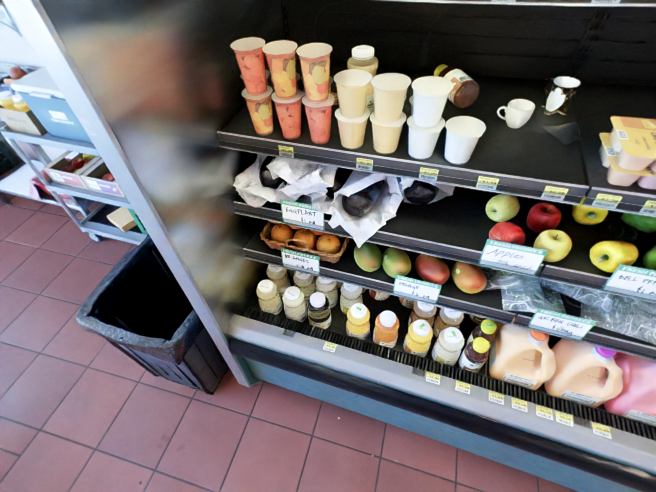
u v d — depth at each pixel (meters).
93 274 2.352
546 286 1.116
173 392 1.822
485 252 0.971
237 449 1.638
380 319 1.252
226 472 1.581
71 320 2.132
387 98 0.795
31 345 2.040
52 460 1.655
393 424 1.523
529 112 0.908
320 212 1.072
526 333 1.145
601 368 1.101
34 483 1.602
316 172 0.969
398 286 1.165
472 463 1.557
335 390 1.457
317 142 0.952
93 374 1.907
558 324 1.048
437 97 0.761
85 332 2.074
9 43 2.121
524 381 1.190
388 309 1.465
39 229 2.656
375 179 1.032
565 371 1.119
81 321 1.396
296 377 1.499
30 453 1.680
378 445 1.617
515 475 1.523
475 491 1.493
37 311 2.187
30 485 1.598
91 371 1.919
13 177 2.738
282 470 1.574
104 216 2.484
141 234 2.355
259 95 0.919
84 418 1.765
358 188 1.040
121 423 1.739
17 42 2.095
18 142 2.835
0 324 2.142
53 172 2.111
